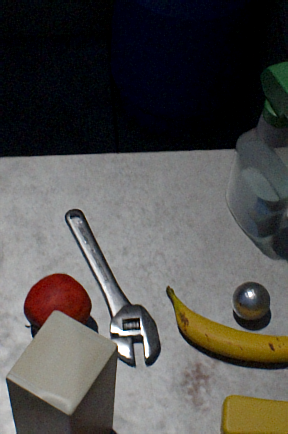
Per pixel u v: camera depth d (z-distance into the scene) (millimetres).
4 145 2251
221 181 1187
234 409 961
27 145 2258
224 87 2191
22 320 1050
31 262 1094
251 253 1131
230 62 2127
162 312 1074
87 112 2333
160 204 1158
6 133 2272
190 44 2016
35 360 804
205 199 1169
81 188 1160
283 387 1034
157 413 1002
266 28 2146
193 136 2322
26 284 1077
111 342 822
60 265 1096
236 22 2020
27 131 2282
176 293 1090
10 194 1145
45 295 991
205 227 1146
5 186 1151
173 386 1022
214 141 2320
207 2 1922
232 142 2323
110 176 1175
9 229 1116
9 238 1109
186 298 1087
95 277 1082
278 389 1032
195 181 1183
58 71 2399
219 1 1930
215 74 2123
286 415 963
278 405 968
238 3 1970
